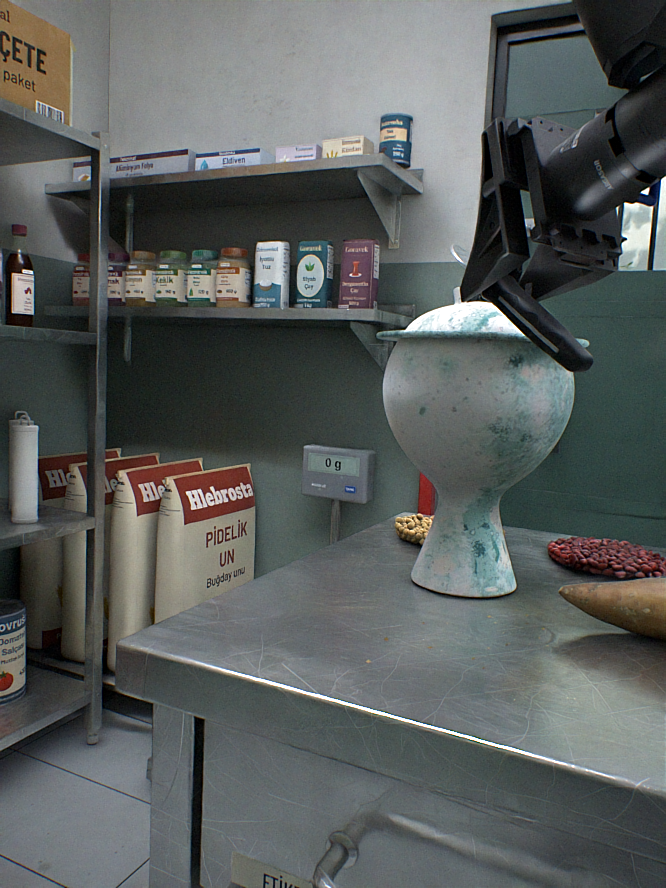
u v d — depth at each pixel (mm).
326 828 487
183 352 2440
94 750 1974
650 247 1850
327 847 485
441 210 2009
